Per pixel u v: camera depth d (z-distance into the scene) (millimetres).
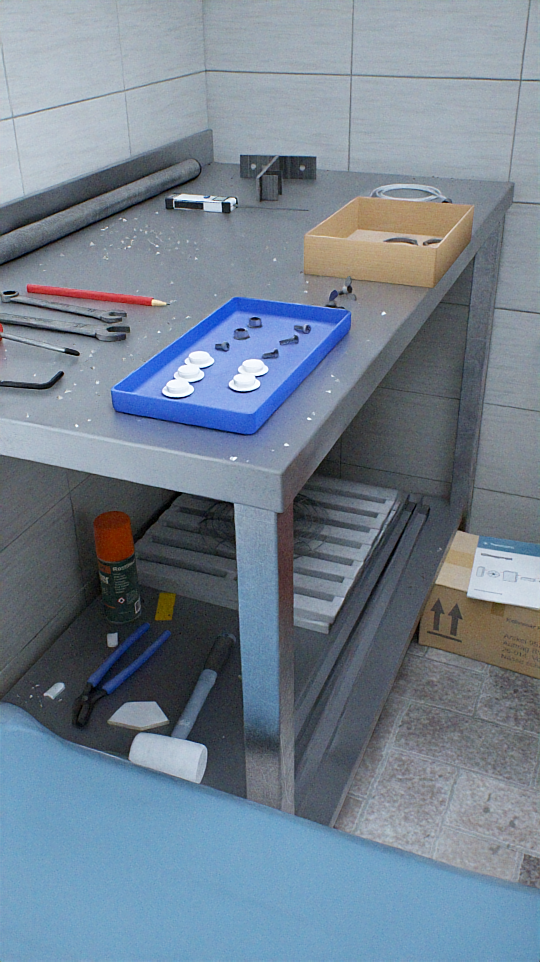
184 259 1201
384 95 1622
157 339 949
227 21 1666
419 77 1587
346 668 1412
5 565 1410
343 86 1642
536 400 1785
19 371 880
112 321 992
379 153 1674
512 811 1446
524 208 1622
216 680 1441
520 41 1500
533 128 1554
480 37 1520
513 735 1586
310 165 1609
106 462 767
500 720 1617
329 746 1309
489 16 1500
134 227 1347
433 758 1543
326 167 1724
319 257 1119
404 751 1557
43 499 1474
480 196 1489
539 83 1519
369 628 1517
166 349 870
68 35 1320
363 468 2017
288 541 779
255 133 1746
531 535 1935
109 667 1458
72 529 1573
